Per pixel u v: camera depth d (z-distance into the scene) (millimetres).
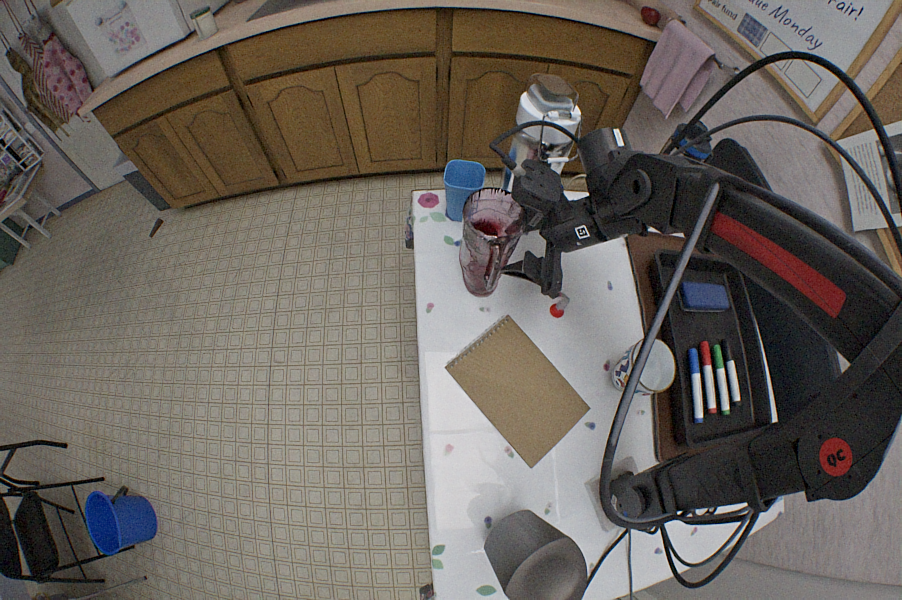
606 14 717
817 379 406
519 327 504
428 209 588
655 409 453
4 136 658
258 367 1217
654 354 437
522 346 494
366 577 954
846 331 88
